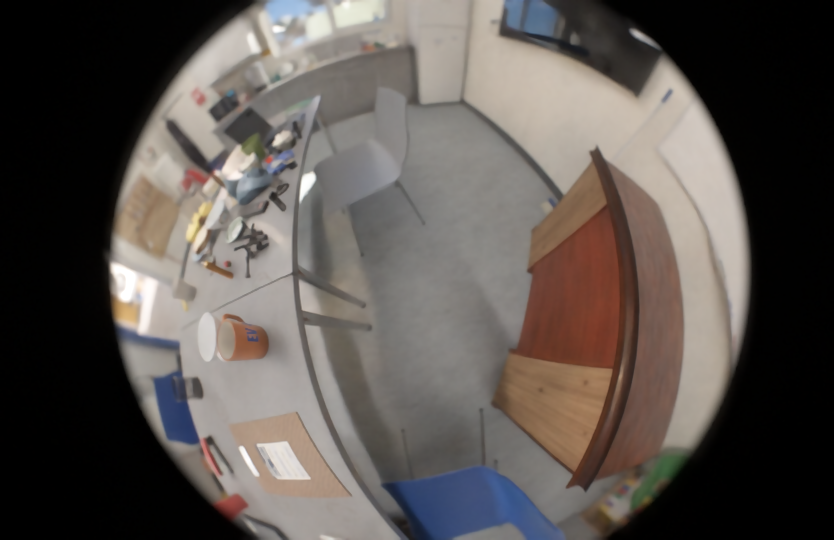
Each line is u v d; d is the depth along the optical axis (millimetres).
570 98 710
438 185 1356
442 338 982
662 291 289
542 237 1008
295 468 179
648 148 405
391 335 985
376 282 1089
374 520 143
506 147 1593
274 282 331
